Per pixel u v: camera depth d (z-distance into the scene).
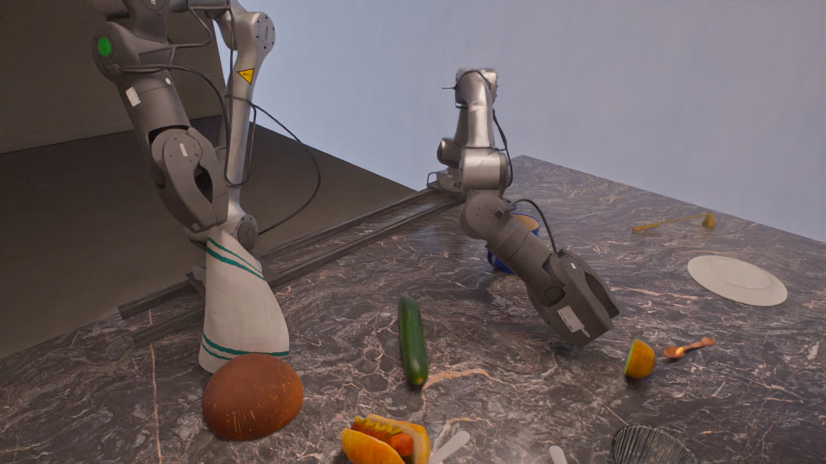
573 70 1.974
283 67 3.857
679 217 1.085
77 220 2.640
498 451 0.525
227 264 0.581
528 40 2.083
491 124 0.691
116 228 2.551
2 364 0.642
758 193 1.617
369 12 2.819
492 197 0.631
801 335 0.705
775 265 0.891
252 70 0.729
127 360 0.652
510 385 0.614
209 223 0.544
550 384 0.616
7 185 3.126
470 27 2.297
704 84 1.626
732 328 0.720
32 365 0.641
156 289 2.024
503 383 0.617
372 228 1.027
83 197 2.942
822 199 1.485
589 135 2.023
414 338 0.647
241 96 0.727
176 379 0.620
